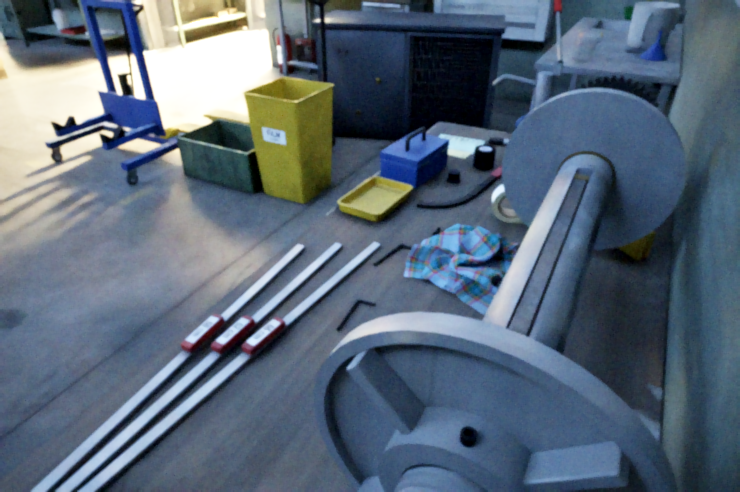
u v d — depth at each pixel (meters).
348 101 3.797
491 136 1.458
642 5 2.529
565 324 0.527
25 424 1.717
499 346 0.324
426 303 0.859
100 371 1.917
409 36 3.444
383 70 3.610
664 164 0.806
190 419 0.662
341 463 0.494
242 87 5.186
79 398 1.809
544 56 2.396
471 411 0.378
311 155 2.930
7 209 3.009
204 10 7.529
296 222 2.854
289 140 2.809
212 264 2.510
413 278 0.919
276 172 2.998
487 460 0.348
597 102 0.808
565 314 0.533
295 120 2.710
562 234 0.635
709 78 1.174
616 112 0.802
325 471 0.598
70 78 5.537
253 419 0.662
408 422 0.385
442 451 0.357
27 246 2.663
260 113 2.805
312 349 0.769
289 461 0.610
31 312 2.211
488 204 1.156
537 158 0.902
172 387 0.708
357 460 0.496
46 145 3.518
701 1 2.151
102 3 3.196
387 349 0.390
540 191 0.930
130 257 2.568
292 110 2.682
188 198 3.112
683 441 0.536
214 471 0.599
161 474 0.597
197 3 7.383
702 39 1.617
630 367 0.733
